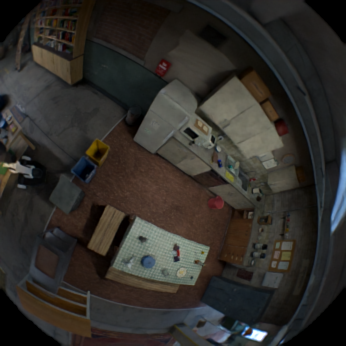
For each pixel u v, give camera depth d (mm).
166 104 1570
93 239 1395
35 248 648
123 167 2389
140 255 1402
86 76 2186
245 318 951
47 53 1169
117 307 1301
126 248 1352
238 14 585
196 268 1712
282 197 2716
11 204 917
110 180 2191
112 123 2506
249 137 1749
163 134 2098
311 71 615
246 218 3055
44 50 1065
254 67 1121
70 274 1196
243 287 1707
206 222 2999
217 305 1714
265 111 1330
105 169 2196
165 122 1854
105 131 2381
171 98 1532
